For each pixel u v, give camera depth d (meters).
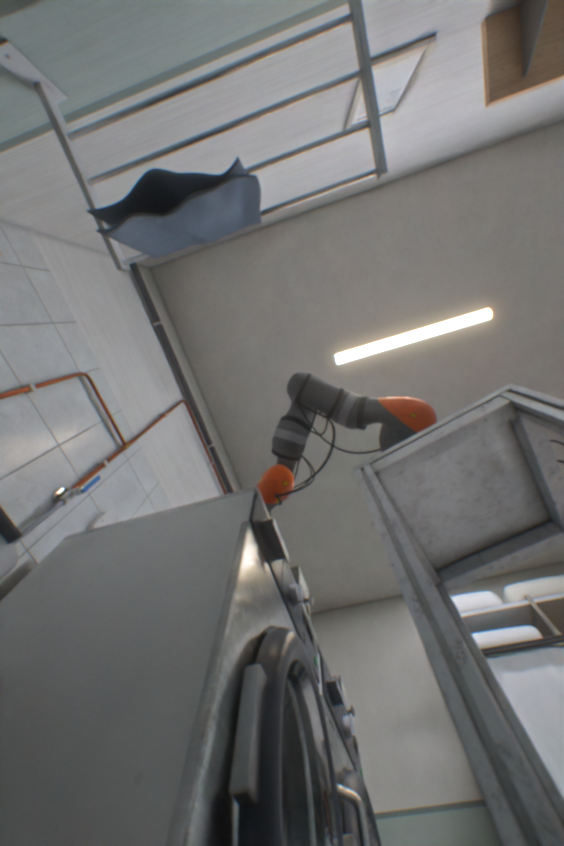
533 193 1.825
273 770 0.345
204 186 0.483
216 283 2.015
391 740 2.066
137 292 1.731
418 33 0.749
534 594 2.275
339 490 2.571
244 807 0.318
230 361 2.196
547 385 2.237
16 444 0.813
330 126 1.029
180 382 1.921
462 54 0.879
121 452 1.172
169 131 0.810
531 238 1.908
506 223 1.881
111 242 0.659
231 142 0.943
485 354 2.162
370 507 0.523
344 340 2.137
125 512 1.143
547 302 2.038
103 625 0.489
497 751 0.226
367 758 2.020
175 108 0.739
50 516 0.851
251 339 2.140
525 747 0.442
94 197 0.641
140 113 0.720
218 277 2.002
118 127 0.741
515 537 0.697
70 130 0.705
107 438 1.158
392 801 1.823
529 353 2.157
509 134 1.658
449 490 0.660
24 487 0.803
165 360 1.841
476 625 2.287
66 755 0.333
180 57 0.613
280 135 0.989
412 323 2.093
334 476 2.523
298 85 0.794
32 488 0.823
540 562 2.827
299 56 0.704
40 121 0.656
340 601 3.025
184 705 0.344
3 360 0.842
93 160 0.827
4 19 0.463
